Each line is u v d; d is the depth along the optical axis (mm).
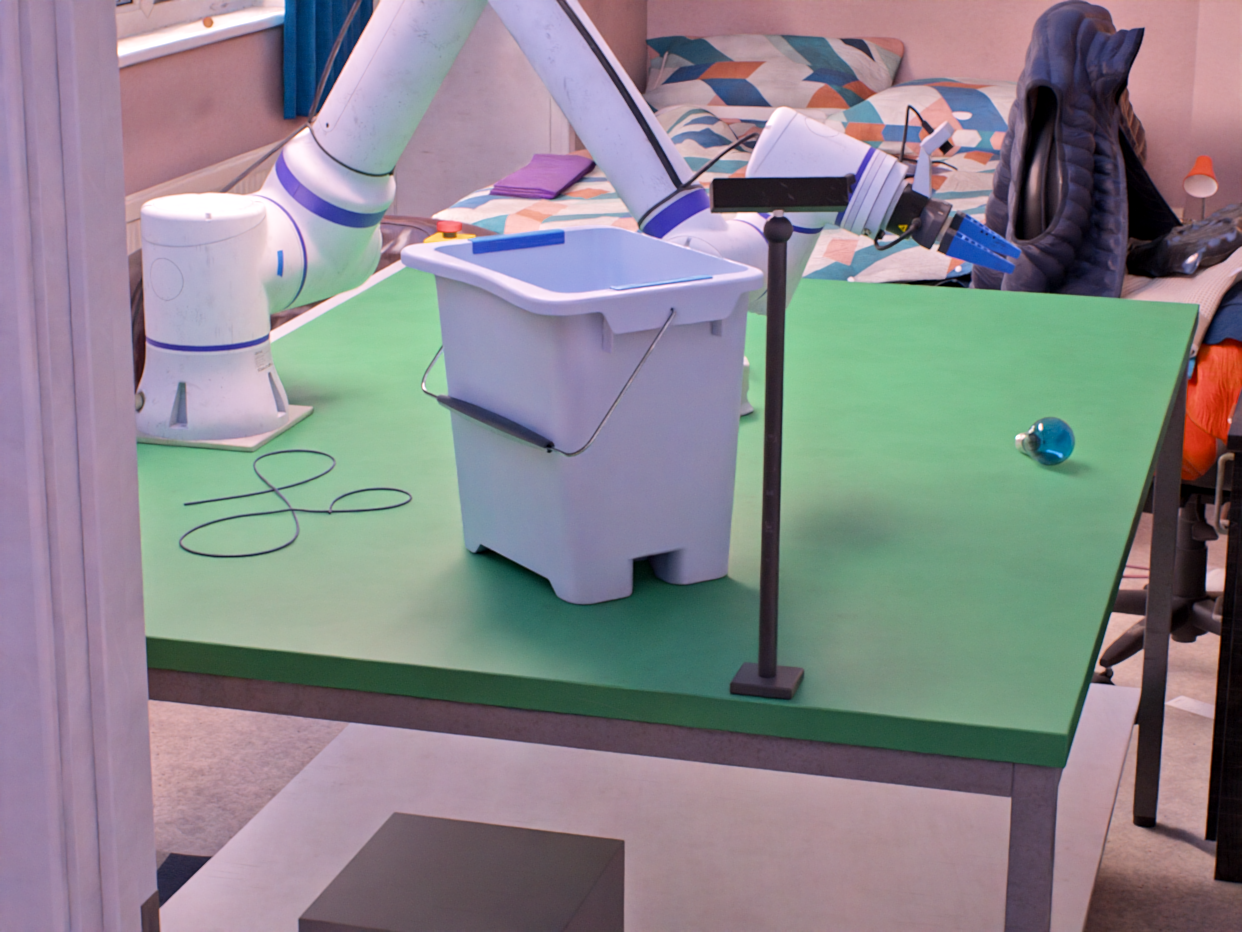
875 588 2786
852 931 3463
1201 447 4643
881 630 2659
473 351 2780
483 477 2828
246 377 3313
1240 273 4644
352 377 3649
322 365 3715
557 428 2665
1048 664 2567
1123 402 3549
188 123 6207
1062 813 3840
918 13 7506
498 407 2762
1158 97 7374
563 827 3778
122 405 1600
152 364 3322
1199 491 4837
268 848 3701
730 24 7674
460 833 3309
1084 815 3834
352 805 3849
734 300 2685
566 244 2920
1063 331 3955
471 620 2678
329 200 3363
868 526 2999
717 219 2981
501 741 4092
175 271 3261
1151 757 4323
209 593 2754
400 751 4050
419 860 3231
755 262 2984
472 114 7237
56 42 1483
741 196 2353
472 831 3316
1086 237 4730
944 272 5659
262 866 3643
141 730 1664
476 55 7187
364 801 3863
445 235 4333
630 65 7618
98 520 1558
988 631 2658
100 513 1559
